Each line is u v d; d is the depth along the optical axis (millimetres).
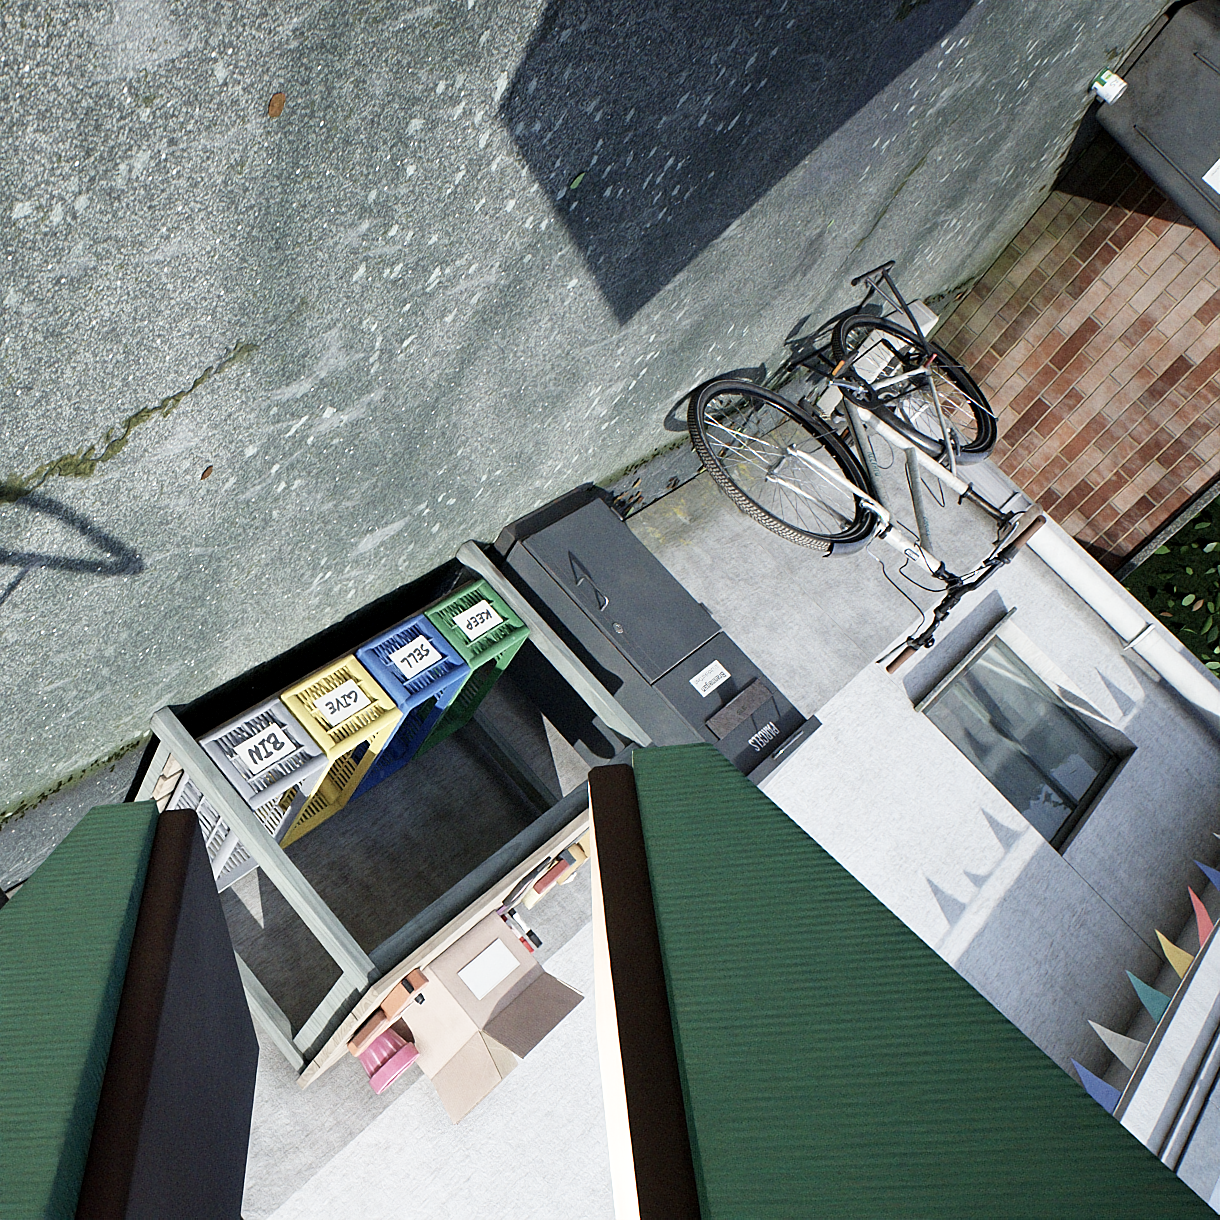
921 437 4748
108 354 1969
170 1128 57
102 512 2286
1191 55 5213
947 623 5468
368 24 1840
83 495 2205
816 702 4868
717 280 3739
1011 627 5667
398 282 2437
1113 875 4973
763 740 3886
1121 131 5460
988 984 4404
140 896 62
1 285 1701
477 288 2689
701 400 4342
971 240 5837
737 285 3905
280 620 3258
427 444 3104
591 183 2709
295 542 2974
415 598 3924
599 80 2419
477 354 2930
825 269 4468
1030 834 4919
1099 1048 4437
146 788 3260
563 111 2409
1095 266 6325
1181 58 5238
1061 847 5068
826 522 5538
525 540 3965
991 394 6835
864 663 5107
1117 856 5046
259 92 1783
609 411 3914
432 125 2138
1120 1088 4166
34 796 2973
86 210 1712
